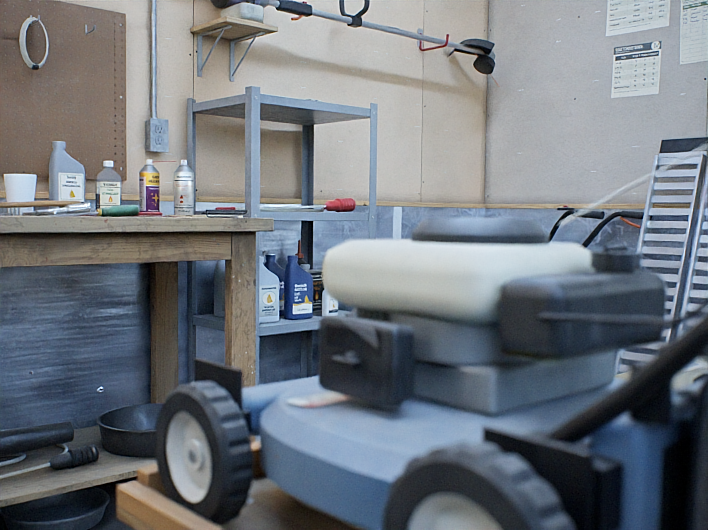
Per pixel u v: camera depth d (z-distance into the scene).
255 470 1.169
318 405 0.964
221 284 2.822
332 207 2.831
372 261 0.971
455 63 3.811
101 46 2.592
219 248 2.317
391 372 0.875
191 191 2.616
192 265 2.822
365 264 0.978
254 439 2.440
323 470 0.833
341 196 3.368
